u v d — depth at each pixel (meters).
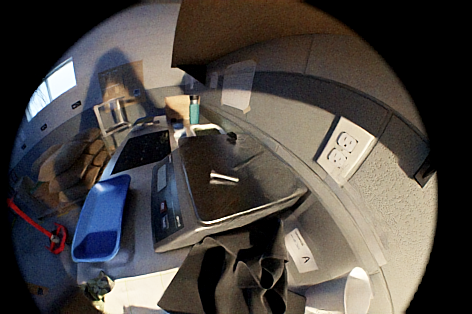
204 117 0.803
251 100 0.328
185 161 0.215
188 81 1.153
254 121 0.358
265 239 0.201
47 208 0.655
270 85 0.231
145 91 1.245
